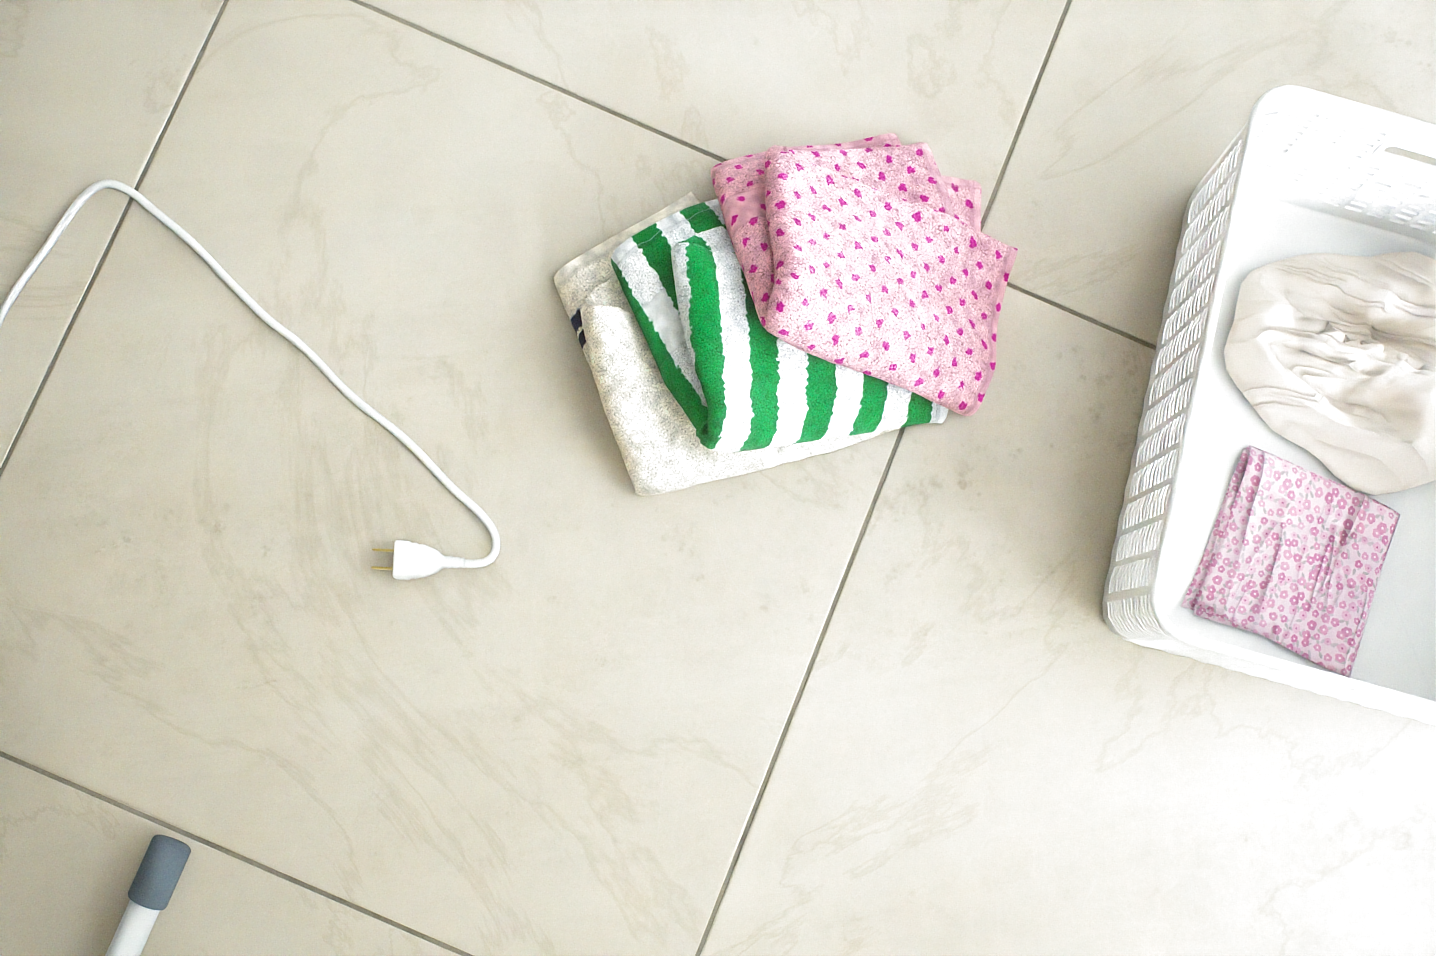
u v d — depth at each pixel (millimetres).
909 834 1138
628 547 1153
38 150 1166
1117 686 1161
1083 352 1194
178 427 1145
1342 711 1169
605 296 1145
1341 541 1175
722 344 1100
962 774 1146
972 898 1134
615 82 1200
